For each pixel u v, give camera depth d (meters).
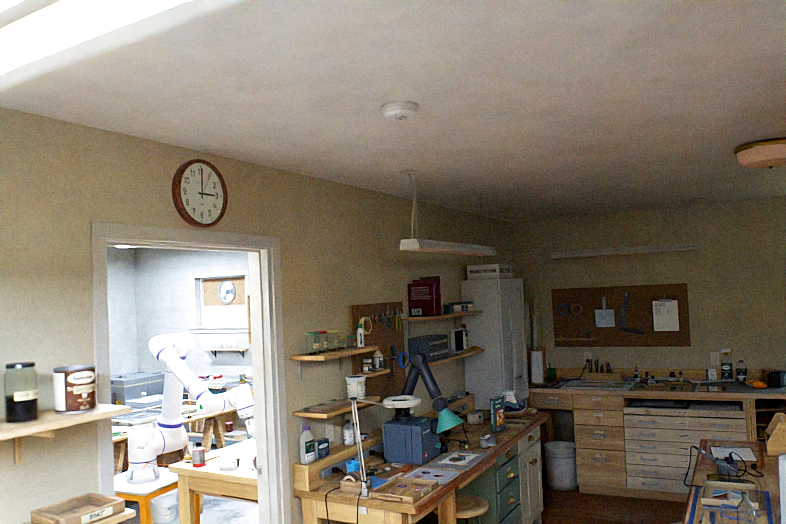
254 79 1.859
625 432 5.137
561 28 1.584
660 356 5.660
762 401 5.018
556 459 5.464
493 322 4.969
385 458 3.532
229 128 2.383
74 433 2.120
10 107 1.980
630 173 3.788
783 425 3.434
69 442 2.101
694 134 2.818
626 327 5.751
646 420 5.061
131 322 8.936
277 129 2.433
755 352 5.292
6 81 0.626
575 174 3.744
